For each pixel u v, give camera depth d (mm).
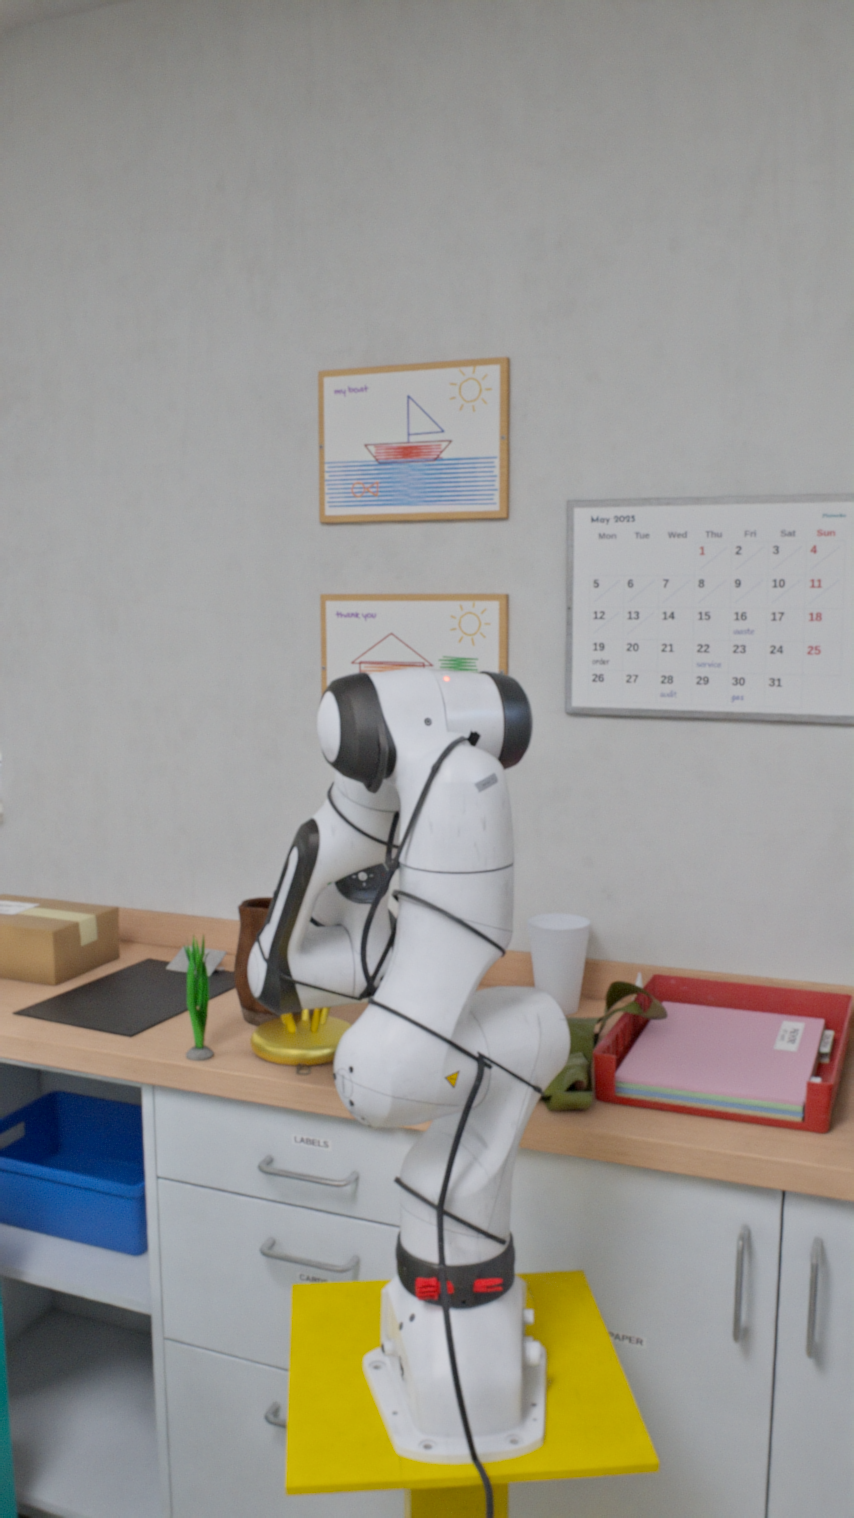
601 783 1958
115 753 2295
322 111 1997
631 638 1898
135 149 2132
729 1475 1509
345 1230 1673
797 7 1715
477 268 1933
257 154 2048
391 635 2046
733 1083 1554
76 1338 2394
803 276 1757
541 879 2014
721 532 1829
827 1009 1805
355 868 1397
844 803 1824
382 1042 1151
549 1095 1598
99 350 2206
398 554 2039
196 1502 1831
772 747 1853
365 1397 1224
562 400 1908
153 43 2095
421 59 1925
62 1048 1786
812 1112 1476
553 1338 1324
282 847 2186
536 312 1907
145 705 2258
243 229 2074
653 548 1869
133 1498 1957
